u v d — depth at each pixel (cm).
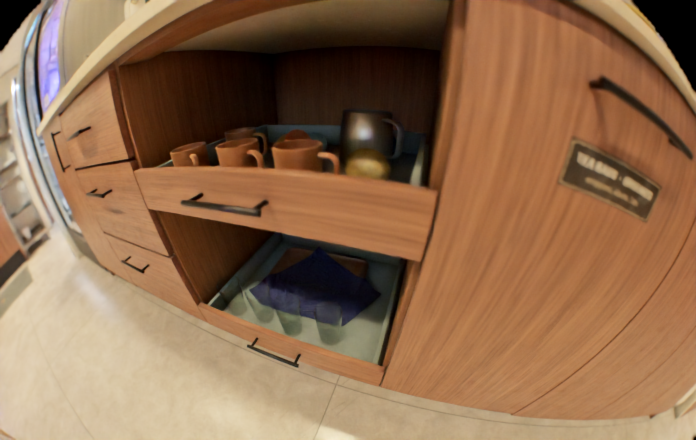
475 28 12.0
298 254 94.0
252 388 66.4
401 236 27.7
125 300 91.1
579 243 19.1
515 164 18.0
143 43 20.9
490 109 16.1
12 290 85.7
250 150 36.5
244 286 81.0
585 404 35.2
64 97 26.8
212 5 16.6
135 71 28.1
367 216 27.6
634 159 11.0
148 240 52.3
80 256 117.7
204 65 42.5
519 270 24.4
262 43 45.5
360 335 66.3
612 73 7.9
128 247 61.7
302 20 30.5
